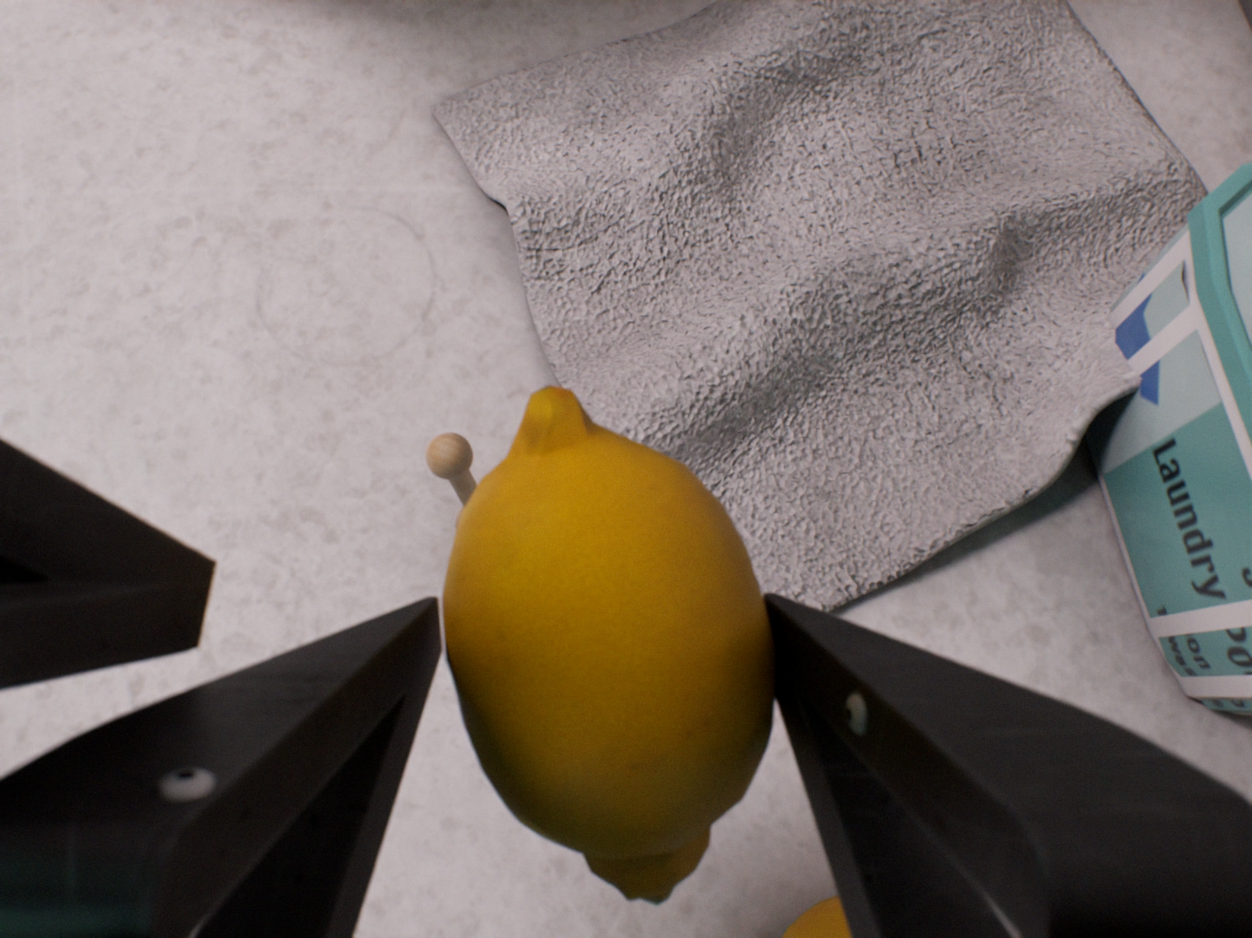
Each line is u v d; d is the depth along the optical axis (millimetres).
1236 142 401
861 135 391
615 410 334
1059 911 67
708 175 373
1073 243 374
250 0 410
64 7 406
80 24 404
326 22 407
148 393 355
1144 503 323
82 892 66
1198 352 282
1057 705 93
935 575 342
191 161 385
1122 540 341
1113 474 340
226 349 361
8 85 394
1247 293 268
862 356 356
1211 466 284
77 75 396
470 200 383
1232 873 68
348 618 332
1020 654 334
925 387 358
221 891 76
